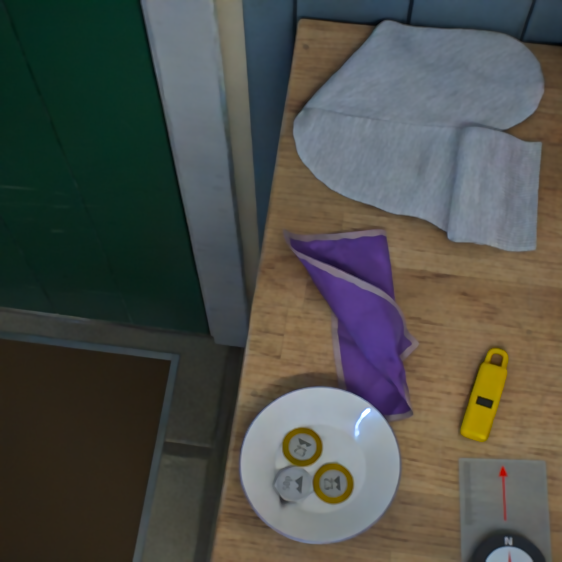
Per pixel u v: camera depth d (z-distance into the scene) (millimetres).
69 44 993
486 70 852
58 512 1606
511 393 748
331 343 764
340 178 814
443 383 752
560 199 809
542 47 864
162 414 1666
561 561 702
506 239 791
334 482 714
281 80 988
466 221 786
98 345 1712
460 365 757
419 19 875
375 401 745
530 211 798
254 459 712
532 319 770
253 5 888
